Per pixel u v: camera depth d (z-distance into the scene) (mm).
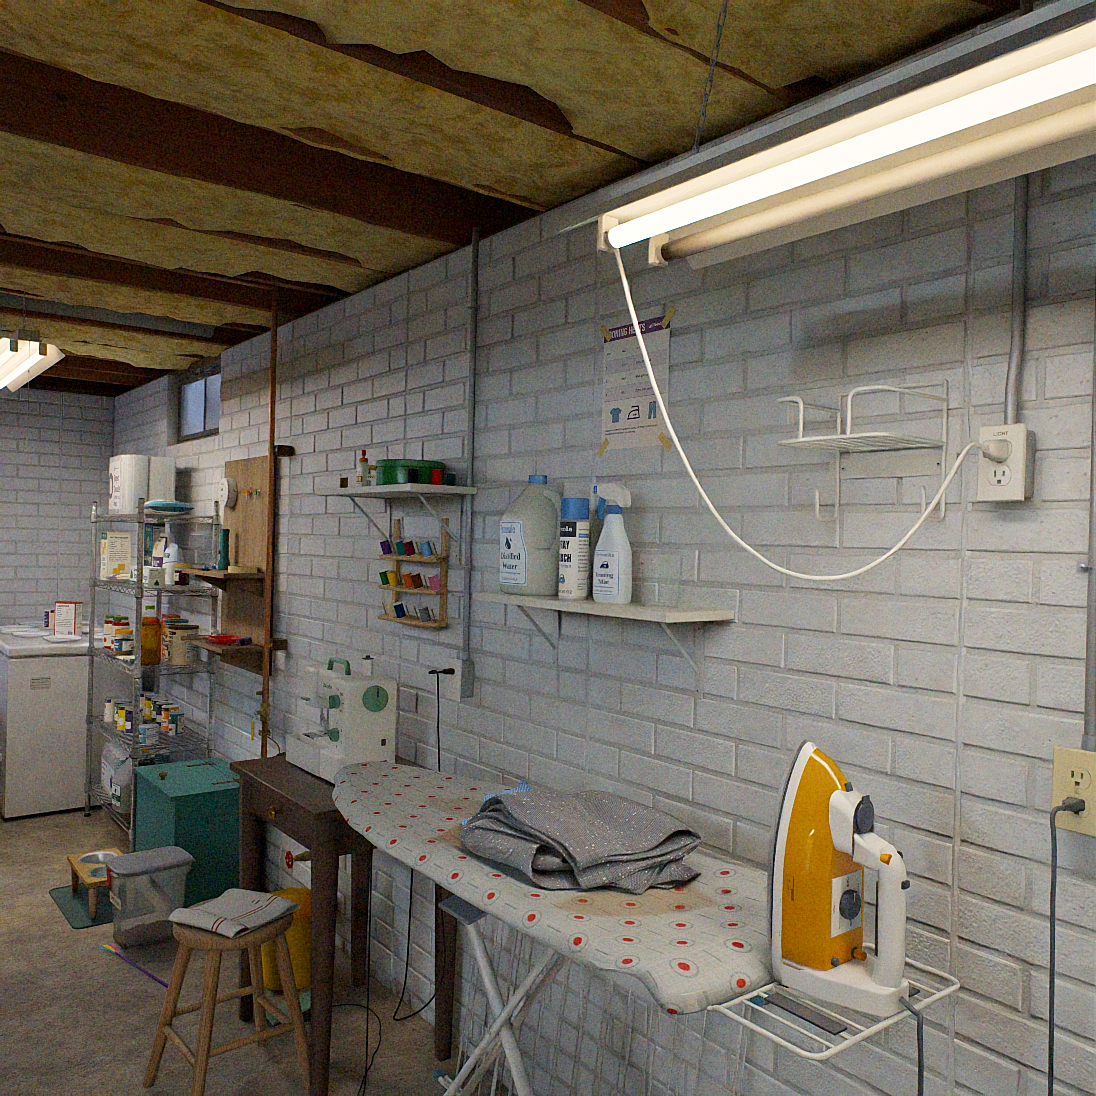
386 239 2772
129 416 5606
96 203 2511
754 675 1812
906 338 1570
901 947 1076
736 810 1842
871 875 1604
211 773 3844
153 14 1565
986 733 1450
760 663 1801
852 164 926
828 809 1128
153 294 3438
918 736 1545
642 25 1581
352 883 2981
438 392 2769
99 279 3282
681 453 1291
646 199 1152
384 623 3008
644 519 2063
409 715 2872
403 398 2937
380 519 3043
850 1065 1630
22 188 2389
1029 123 873
